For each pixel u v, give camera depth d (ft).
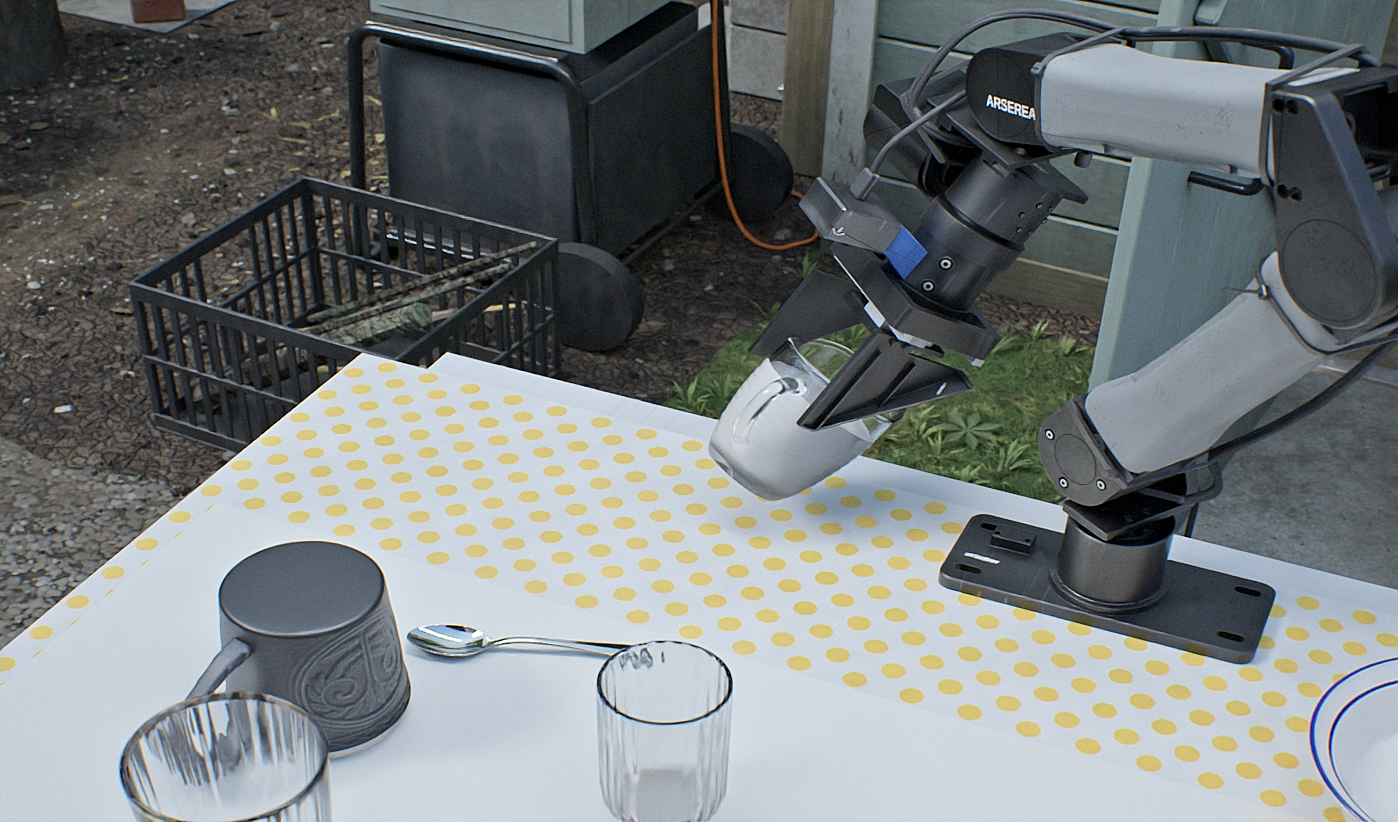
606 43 9.501
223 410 7.976
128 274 9.445
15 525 7.674
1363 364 3.149
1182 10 5.006
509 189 8.835
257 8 12.493
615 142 8.610
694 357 8.845
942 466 8.036
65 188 10.242
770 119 11.087
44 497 7.841
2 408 8.406
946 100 3.567
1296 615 3.725
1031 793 3.300
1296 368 3.055
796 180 10.418
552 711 3.461
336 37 12.073
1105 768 3.354
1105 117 3.175
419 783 3.299
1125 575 3.620
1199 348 3.178
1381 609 3.757
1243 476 8.072
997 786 3.314
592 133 8.398
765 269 9.561
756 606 3.729
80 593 3.725
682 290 9.377
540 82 8.384
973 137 3.485
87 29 12.175
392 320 7.450
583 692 3.506
